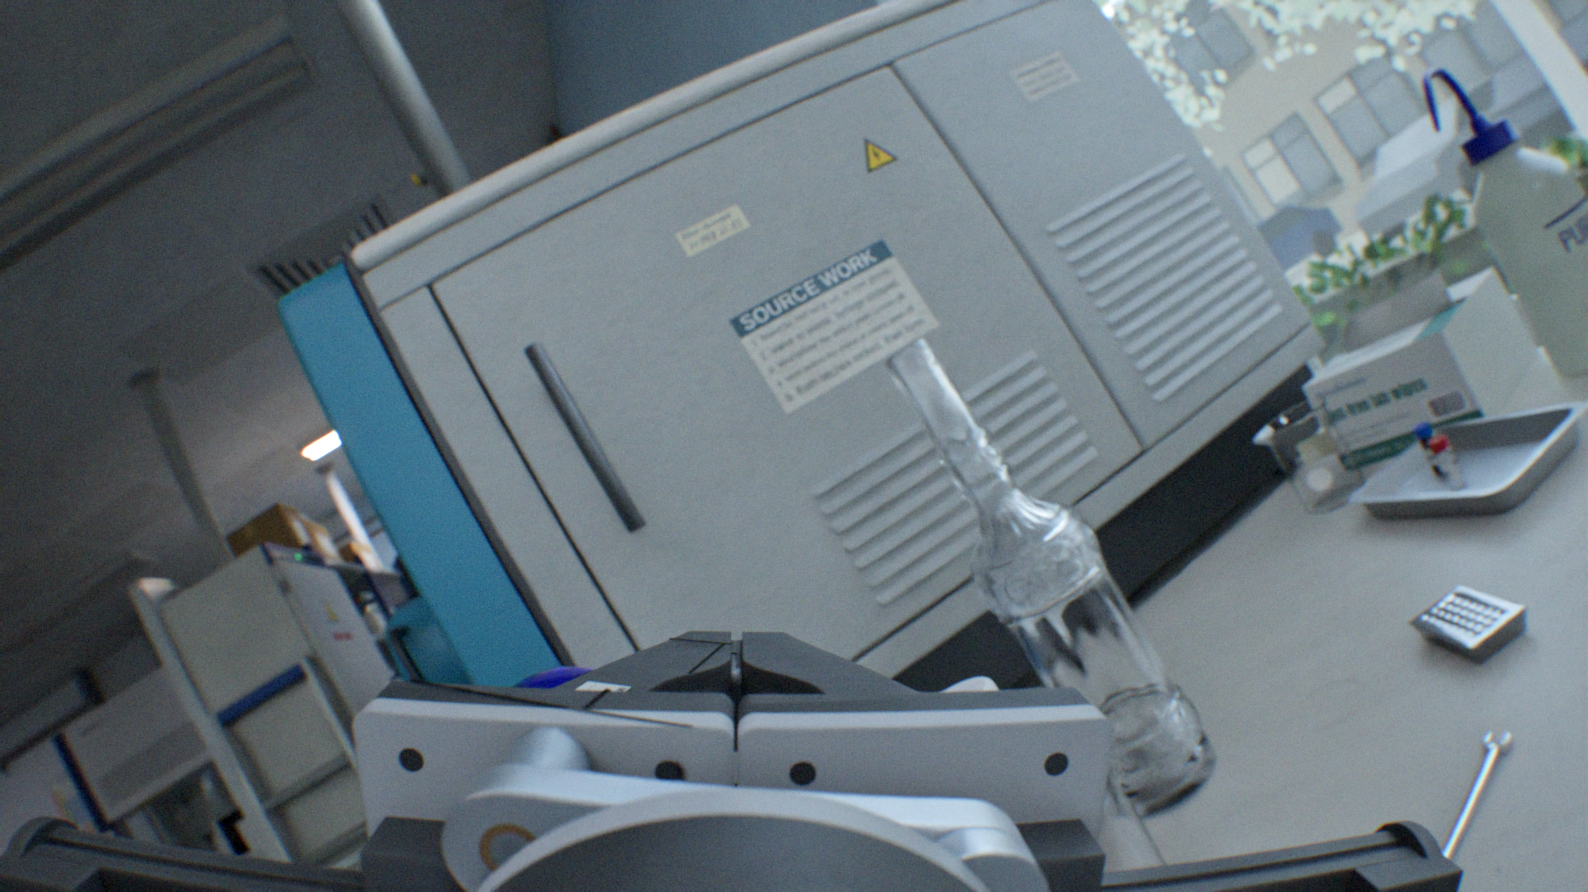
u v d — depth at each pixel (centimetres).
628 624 53.1
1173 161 67.9
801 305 59.0
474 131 297.3
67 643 471.6
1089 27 69.1
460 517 51.7
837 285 59.8
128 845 8.1
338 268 53.4
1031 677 63.7
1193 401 64.0
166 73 182.1
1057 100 66.7
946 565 57.7
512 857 6.5
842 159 61.8
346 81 230.9
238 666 257.9
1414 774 26.3
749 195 59.8
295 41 197.3
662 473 55.2
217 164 224.3
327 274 53.3
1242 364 65.7
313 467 497.0
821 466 57.3
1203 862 9.2
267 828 240.2
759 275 58.9
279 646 262.2
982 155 64.2
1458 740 26.2
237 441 397.6
